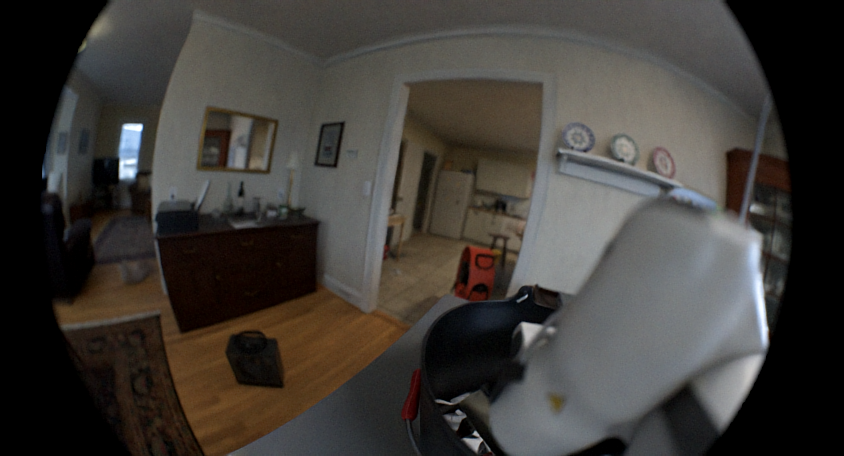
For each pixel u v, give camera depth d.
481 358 0.349
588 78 0.960
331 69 2.050
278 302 1.663
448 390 0.322
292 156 1.964
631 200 0.912
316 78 2.100
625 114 0.868
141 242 1.380
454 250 4.618
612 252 0.066
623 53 0.759
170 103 0.818
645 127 0.801
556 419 0.060
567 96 1.058
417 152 4.389
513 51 1.182
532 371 0.093
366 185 1.826
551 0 0.709
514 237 4.996
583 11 0.665
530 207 1.246
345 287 2.029
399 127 1.737
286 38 1.456
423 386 0.160
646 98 0.753
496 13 1.020
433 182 5.641
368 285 1.882
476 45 1.303
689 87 0.481
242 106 1.474
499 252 4.149
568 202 1.128
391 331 1.720
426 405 0.156
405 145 3.837
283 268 1.694
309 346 1.303
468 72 1.348
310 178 2.224
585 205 1.075
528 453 0.065
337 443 0.197
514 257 4.730
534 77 1.137
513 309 0.356
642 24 0.440
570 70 1.013
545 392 0.074
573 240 1.120
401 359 0.439
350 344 1.450
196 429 0.282
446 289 2.724
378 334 1.646
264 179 1.922
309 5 1.028
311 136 2.207
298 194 2.355
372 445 0.209
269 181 1.981
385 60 1.692
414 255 3.886
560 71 1.050
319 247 2.201
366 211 1.851
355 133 1.878
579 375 0.056
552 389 0.070
